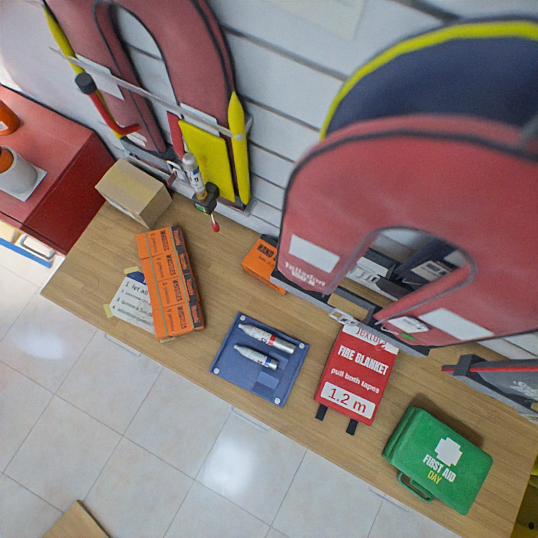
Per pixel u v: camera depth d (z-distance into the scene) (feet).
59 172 3.109
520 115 0.893
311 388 2.961
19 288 6.258
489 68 0.825
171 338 3.069
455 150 0.707
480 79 0.857
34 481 5.486
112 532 5.307
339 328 3.085
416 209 0.918
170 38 1.445
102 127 2.903
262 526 5.314
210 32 1.324
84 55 1.842
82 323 6.096
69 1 1.518
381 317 1.938
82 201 3.519
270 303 3.144
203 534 5.293
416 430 2.643
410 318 1.608
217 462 5.537
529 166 0.669
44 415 5.726
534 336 2.419
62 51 1.881
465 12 0.953
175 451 5.582
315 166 0.986
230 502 5.397
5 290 6.250
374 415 2.784
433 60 0.888
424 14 1.006
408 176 0.828
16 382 5.858
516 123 0.921
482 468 2.576
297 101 1.556
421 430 2.643
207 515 5.355
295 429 2.882
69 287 3.192
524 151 0.649
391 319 1.836
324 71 1.342
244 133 1.793
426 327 1.609
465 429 2.874
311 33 1.233
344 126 1.234
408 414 2.814
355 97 1.099
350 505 5.377
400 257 2.364
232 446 5.593
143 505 5.394
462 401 2.928
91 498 5.423
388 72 0.973
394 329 1.939
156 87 2.001
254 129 1.897
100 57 1.788
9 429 5.677
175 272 3.047
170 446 5.601
